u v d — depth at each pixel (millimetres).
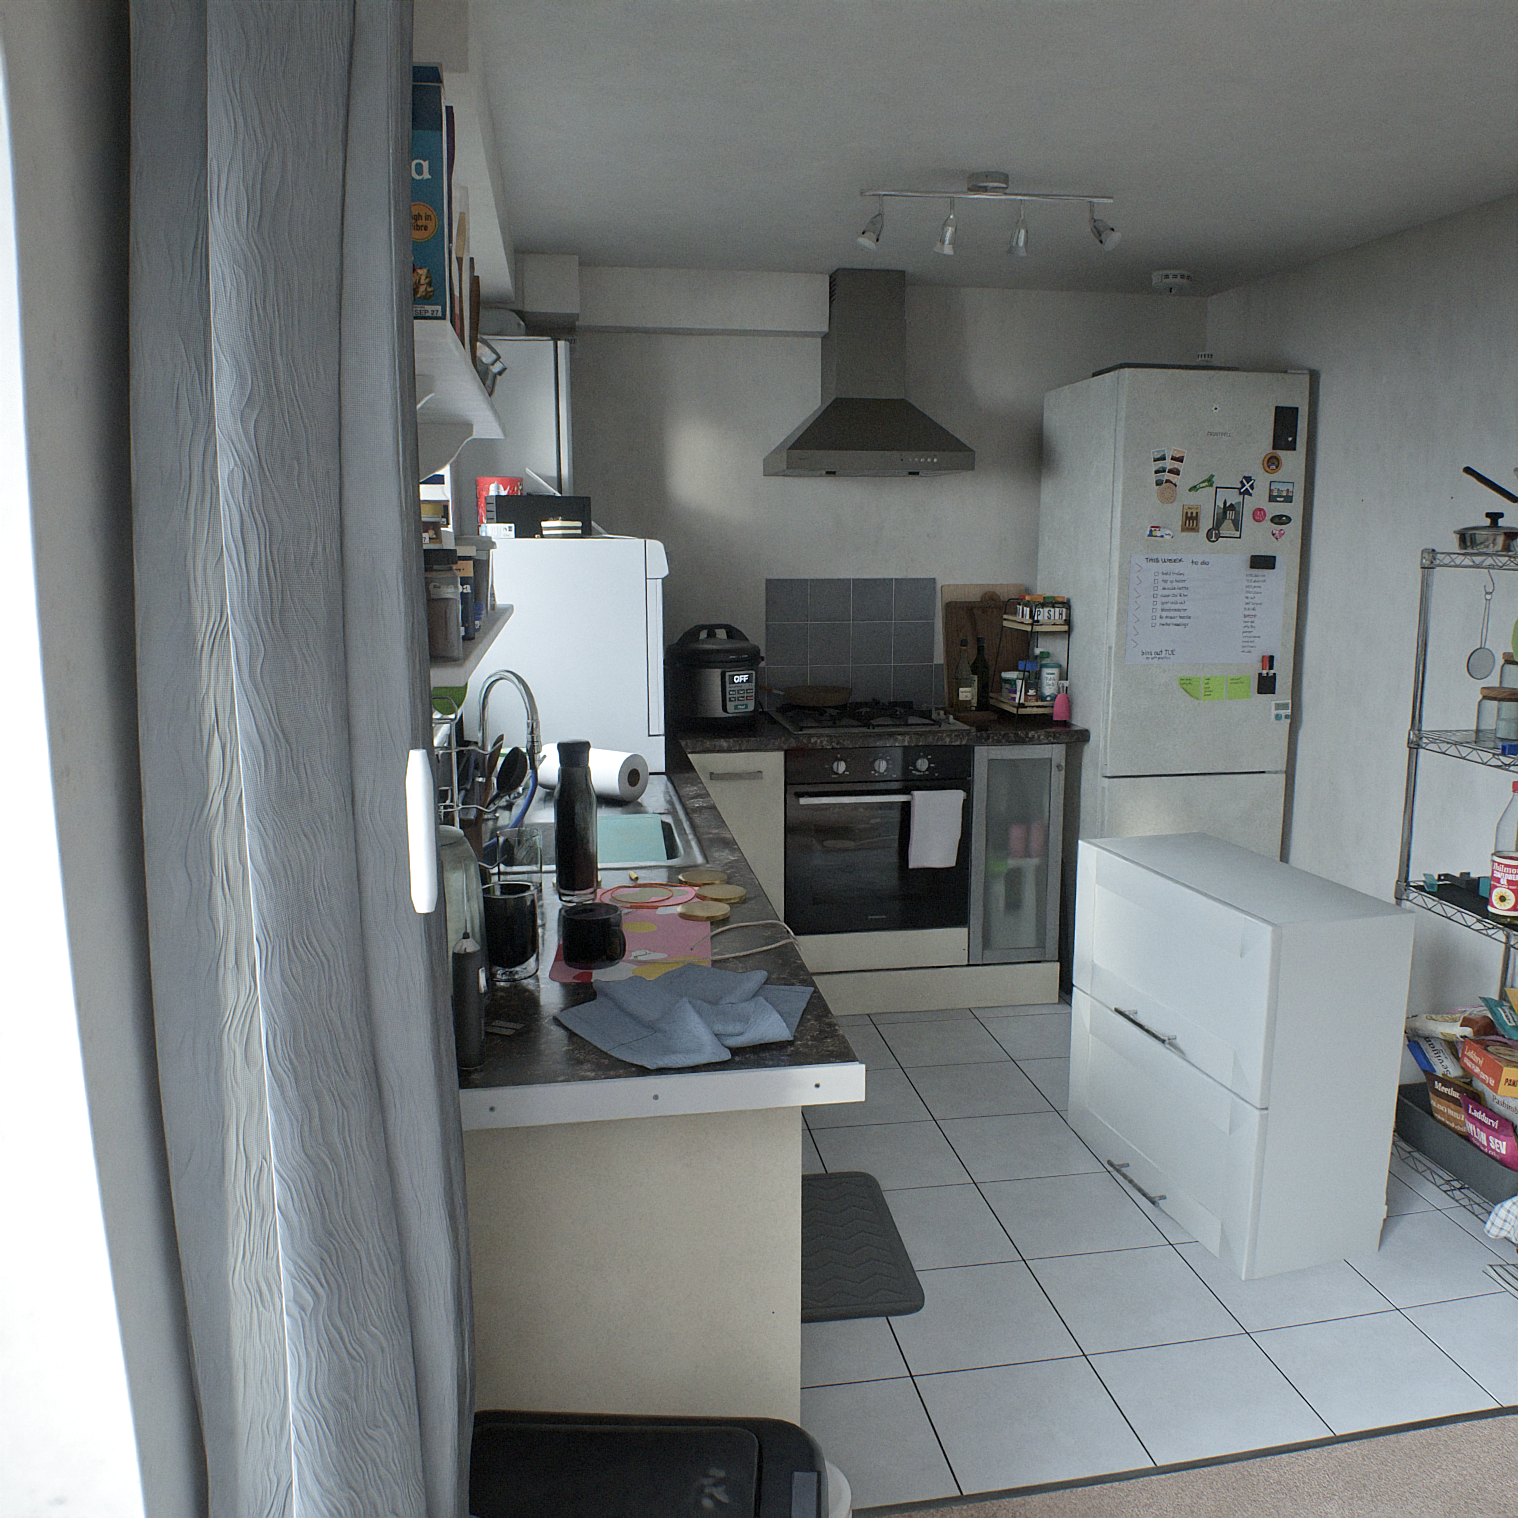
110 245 823
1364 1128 2639
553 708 3196
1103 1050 3151
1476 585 3209
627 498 4312
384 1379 910
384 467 888
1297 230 3483
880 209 3009
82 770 772
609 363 4231
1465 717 3269
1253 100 2421
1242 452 3846
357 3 828
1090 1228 2837
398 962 941
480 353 1903
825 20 2077
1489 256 3087
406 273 915
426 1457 979
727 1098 1452
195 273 787
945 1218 2882
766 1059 1491
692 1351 1815
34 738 719
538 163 2907
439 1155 971
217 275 764
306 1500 833
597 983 1664
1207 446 3824
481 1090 1406
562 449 3699
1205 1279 2629
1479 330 3144
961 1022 4043
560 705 3198
